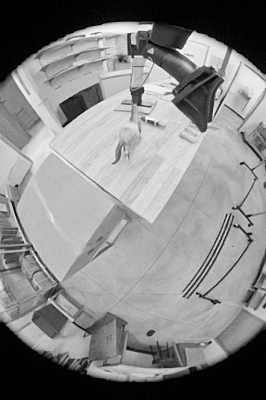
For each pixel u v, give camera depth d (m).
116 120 0.442
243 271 0.924
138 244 1.143
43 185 0.355
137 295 0.979
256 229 1.083
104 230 0.391
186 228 1.169
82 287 0.997
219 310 0.767
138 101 0.438
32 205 0.333
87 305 0.917
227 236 1.110
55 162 0.381
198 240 1.127
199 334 0.618
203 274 1.007
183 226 1.177
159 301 0.944
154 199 0.337
